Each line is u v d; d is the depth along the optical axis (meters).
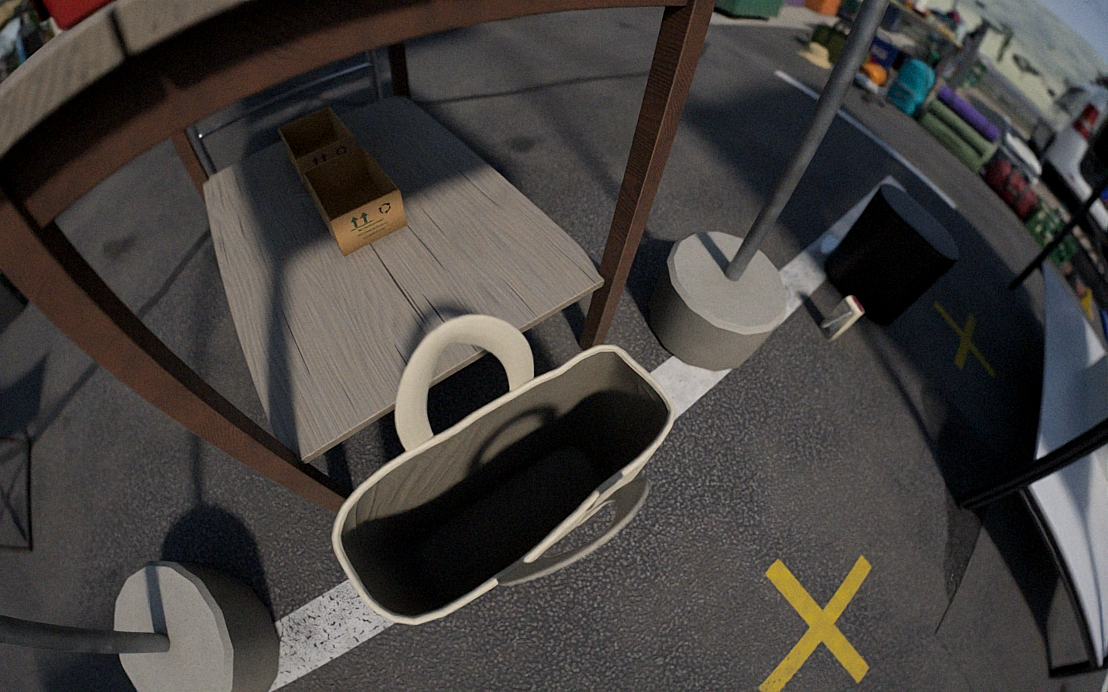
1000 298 1.138
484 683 0.536
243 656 0.413
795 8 3.466
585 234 1.019
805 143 0.500
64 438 0.616
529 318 0.614
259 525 0.620
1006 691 0.417
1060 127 2.141
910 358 0.918
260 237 0.666
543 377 0.435
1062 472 0.510
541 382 0.436
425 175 0.767
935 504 0.710
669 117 0.409
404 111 0.895
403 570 0.535
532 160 1.162
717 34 2.106
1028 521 0.665
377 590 0.346
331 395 0.530
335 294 0.612
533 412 0.507
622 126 1.307
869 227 0.846
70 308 0.154
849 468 0.753
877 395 0.850
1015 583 0.577
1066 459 0.413
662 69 0.367
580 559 0.650
